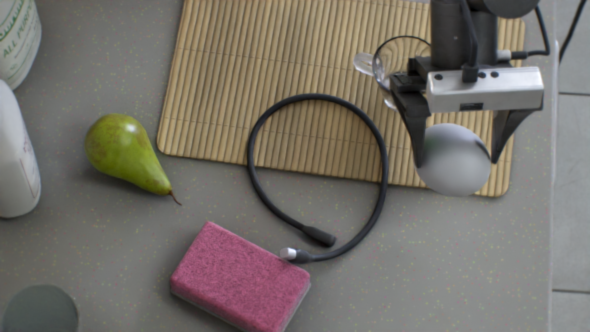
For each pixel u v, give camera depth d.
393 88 1.517
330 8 1.735
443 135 1.554
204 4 1.738
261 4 1.738
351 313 1.602
